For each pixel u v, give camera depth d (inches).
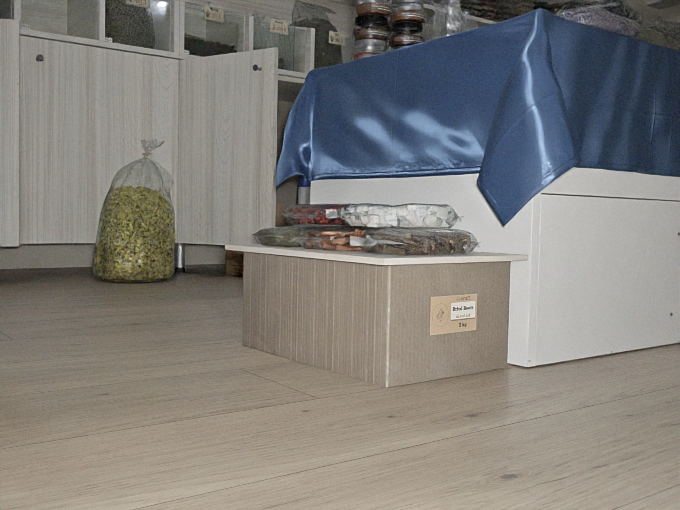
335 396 33.92
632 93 45.16
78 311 60.78
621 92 44.34
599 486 23.10
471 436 28.13
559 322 42.54
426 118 46.75
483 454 26.00
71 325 53.29
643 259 47.38
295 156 56.43
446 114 45.38
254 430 28.32
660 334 49.06
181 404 31.94
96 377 36.78
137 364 40.13
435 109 46.10
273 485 22.60
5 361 40.19
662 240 48.60
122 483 22.51
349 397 33.79
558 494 22.35
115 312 60.64
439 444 27.05
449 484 23.00
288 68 114.92
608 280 45.21
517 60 41.08
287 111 128.32
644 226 47.25
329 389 35.27
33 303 65.37
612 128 43.75
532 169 38.05
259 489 22.25
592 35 42.69
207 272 103.80
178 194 98.53
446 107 45.41
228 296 74.14
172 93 97.34
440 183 46.35
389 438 27.65
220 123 94.12
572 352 43.43
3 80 78.67
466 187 44.54
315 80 57.12
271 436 27.60
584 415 31.51
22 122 86.50
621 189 45.56
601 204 44.36
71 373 37.57
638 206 46.72
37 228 88.12
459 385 36.69
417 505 21.27
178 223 98.69
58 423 28.70
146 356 42.41
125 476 23.11
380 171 50.88
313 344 40.46
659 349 48.35
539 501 21.76
